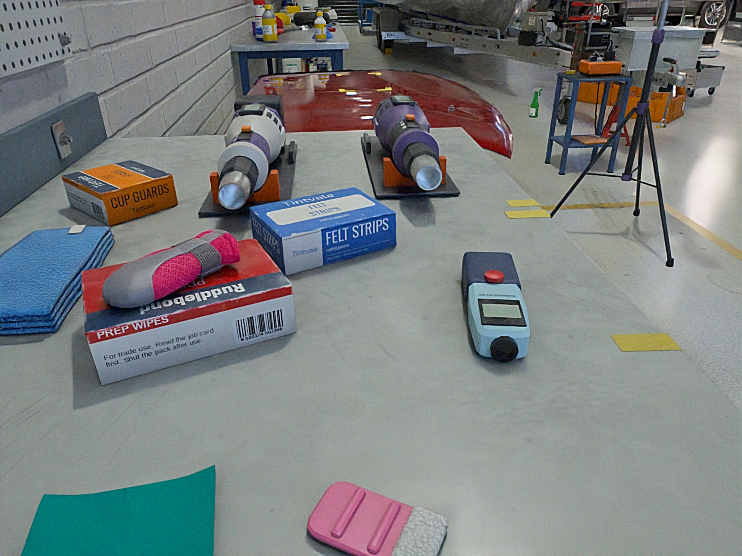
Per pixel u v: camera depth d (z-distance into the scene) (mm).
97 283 460
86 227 629
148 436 372
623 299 522
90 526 310
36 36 854
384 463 348
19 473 345
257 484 335
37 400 406
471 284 498
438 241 643
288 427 377
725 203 3180
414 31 8866
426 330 480
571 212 3090
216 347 449
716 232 2822
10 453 360
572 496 324
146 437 371
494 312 449
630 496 323
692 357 1899
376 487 332
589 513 314
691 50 3609
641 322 486
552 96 6140
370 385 416
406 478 337
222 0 2591
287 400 402
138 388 416
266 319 459
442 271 577
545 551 293
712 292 2287
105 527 309
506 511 316
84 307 426
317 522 302
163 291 426
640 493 325
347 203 634
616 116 4232
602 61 3446
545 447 358
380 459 351
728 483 331
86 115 1005
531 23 5302
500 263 528
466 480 335
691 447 356
